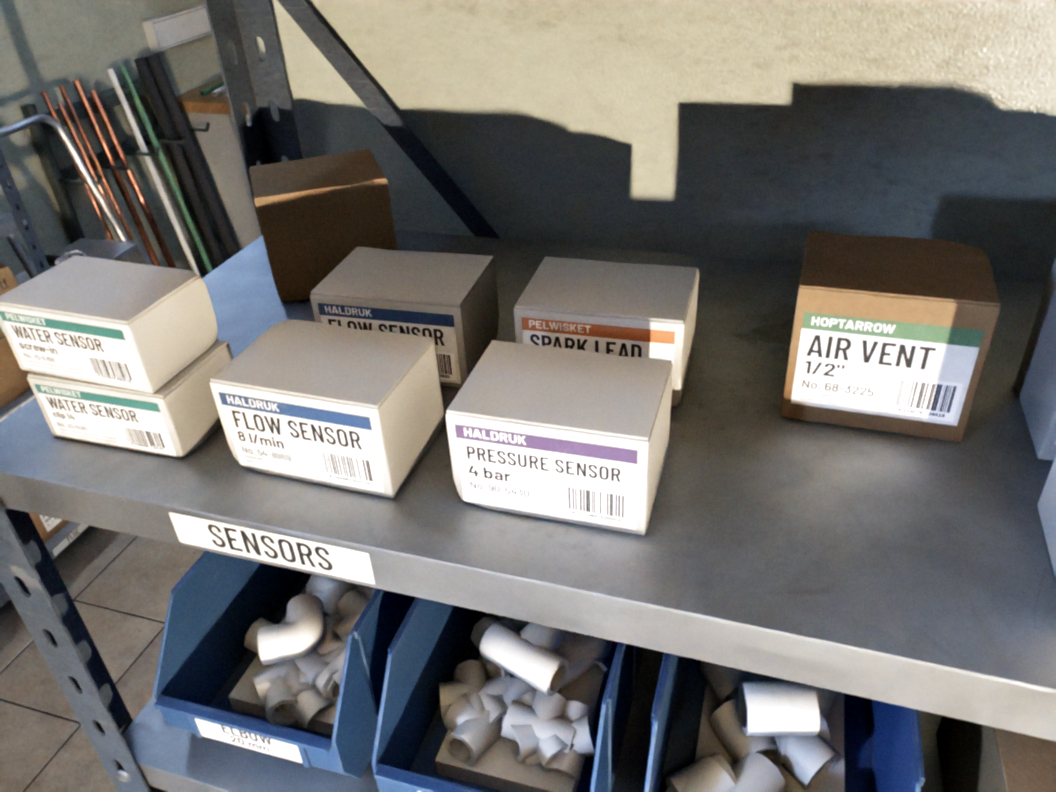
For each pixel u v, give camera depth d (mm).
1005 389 501
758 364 538
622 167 684
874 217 644
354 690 599
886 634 358
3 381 2040
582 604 393
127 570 2343
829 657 361
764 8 590
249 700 669
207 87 3249
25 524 562
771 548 403
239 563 700
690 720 651
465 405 411
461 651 713
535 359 443
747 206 669
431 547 416
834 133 620
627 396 410
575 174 700
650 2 611
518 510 430
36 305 460
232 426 458
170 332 468
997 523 409
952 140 598
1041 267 626
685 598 380
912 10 564
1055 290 452
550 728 608
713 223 686
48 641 578
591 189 703
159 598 2248
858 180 633
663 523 422
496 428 404
